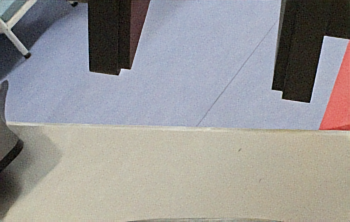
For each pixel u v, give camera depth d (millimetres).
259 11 2444
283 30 155
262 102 2095
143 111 2407
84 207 348
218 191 304
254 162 304
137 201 329
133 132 369
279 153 299
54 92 2855
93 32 160
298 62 158
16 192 391
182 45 2565
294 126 1949
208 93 2275
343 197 264
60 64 3001
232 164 311
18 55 3311
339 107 568
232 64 2313
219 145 324
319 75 2038
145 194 329
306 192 276
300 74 159
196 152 330
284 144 302
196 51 2486
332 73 2013
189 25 2637
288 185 284
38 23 3446
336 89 585
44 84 2954
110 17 157
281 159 296
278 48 158
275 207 280
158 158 343
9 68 3265
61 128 412
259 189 291
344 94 575
